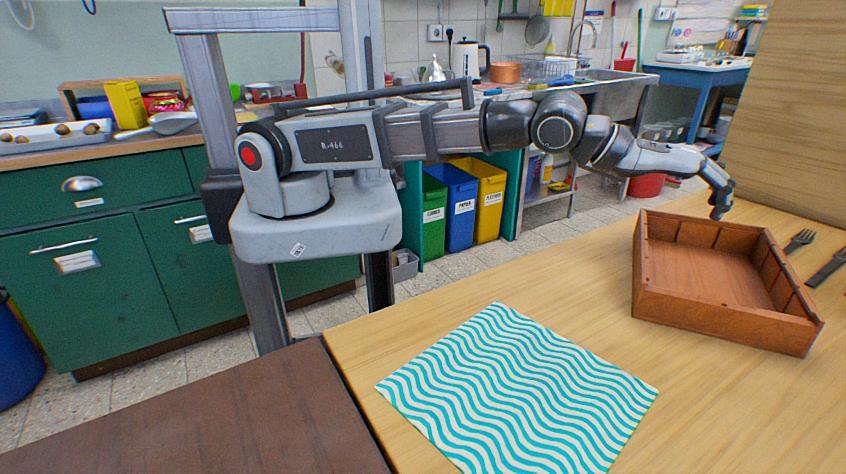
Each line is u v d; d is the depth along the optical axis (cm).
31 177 120.3
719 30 369.5
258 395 47.3
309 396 47.2
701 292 63.2
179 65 173.9
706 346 53.9
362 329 57.1
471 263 230.5
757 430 43.0
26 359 149.3
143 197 137.5
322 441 42.2
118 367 162.3
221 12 81.8
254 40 184.5
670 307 55.9
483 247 246.3
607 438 42.2
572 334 56.0
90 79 160.8
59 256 131.9
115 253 140.0
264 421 44.3
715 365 51.0
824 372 49.9
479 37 244.1
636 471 39.3
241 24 83.5
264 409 45.6
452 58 240.5
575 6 269.4
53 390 153.9
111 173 130.1
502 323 57.9
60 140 120.5
